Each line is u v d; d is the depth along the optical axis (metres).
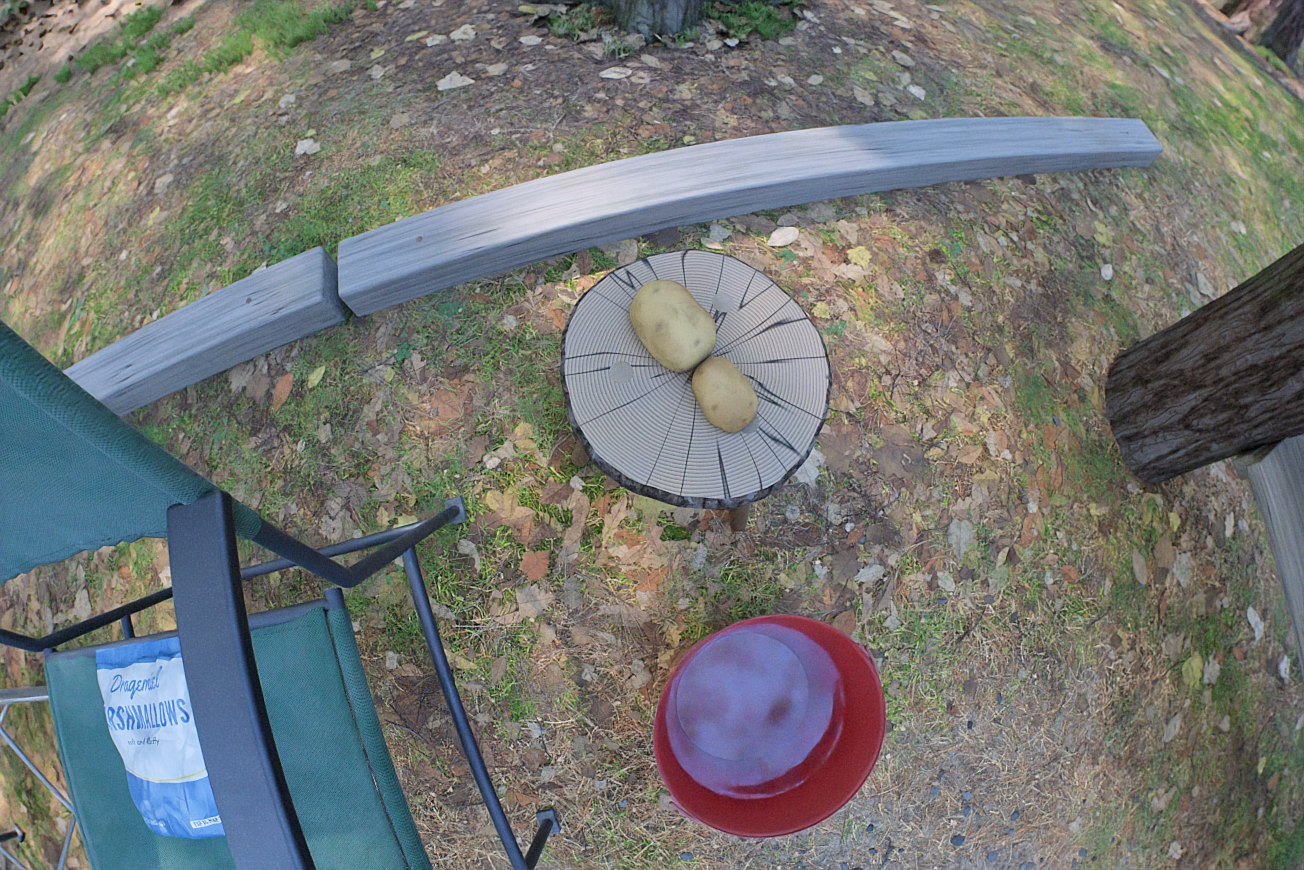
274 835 0.205
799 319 0.594
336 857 0.373
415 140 1.153
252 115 1.233
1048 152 1.070
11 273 1.098
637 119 1.162
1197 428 0.701
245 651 0.243
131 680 0.353
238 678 0.234
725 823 0.525
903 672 0.790
